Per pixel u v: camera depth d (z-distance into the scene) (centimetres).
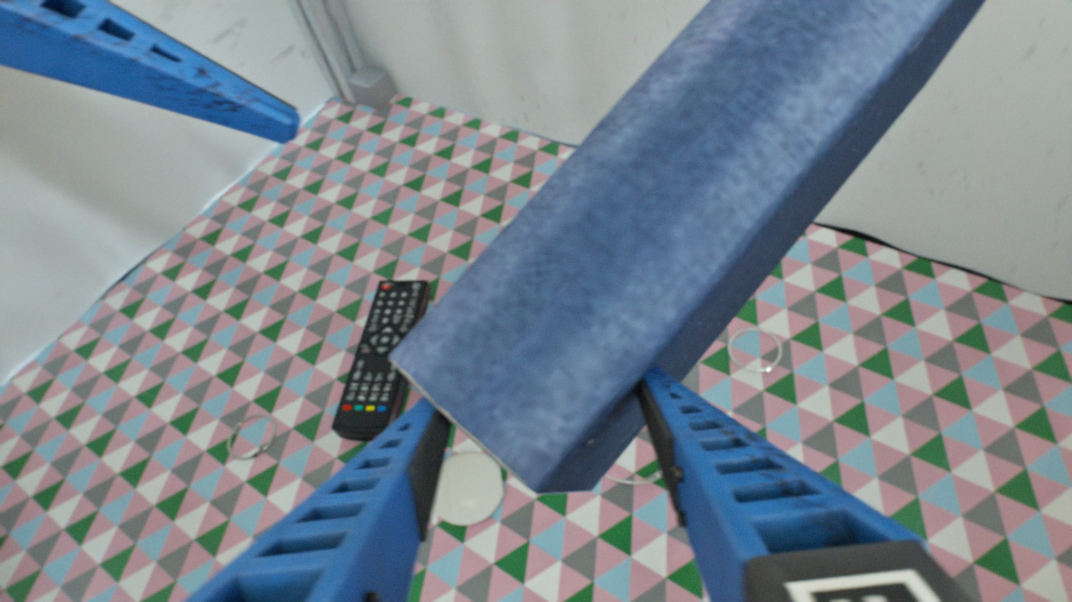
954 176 51.8
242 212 77.1
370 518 8.9
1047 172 47.7
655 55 59.2
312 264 70.4
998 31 42.7
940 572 6.4
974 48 44.3
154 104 13.0
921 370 52.9
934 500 47.0
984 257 55.9
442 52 76.0
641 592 46.4
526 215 13.4
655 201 12.7
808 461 50.0
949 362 52.9
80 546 55.1
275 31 78.5
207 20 71.0
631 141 13.2
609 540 48.8
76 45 11.8
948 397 51.2
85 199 67.7
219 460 57.9
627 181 12.9
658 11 55.8
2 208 61.9
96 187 68.0
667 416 11.4
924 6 13.6
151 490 57.2
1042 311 54.3
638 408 18.4
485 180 73.9
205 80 12.7
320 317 65.8
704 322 17.4
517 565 48.8
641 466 51.8
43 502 58.2
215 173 78.4
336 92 86.8
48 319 68.5
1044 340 52.8
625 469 51.8
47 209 65.2
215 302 69.3
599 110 68.4
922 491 47.5
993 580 43.5
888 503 47.3
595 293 12.4
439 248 68.9
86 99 64.1
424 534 11.0
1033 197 49.6
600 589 46.9
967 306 55.6
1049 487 46.3
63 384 65.9
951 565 44.4
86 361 67.2
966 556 44.6
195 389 63.0
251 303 68.4
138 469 58.7
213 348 65.6
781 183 13.0
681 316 13.3
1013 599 42.7
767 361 55.4
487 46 70.8
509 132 78.2
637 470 51.6
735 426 10.6
